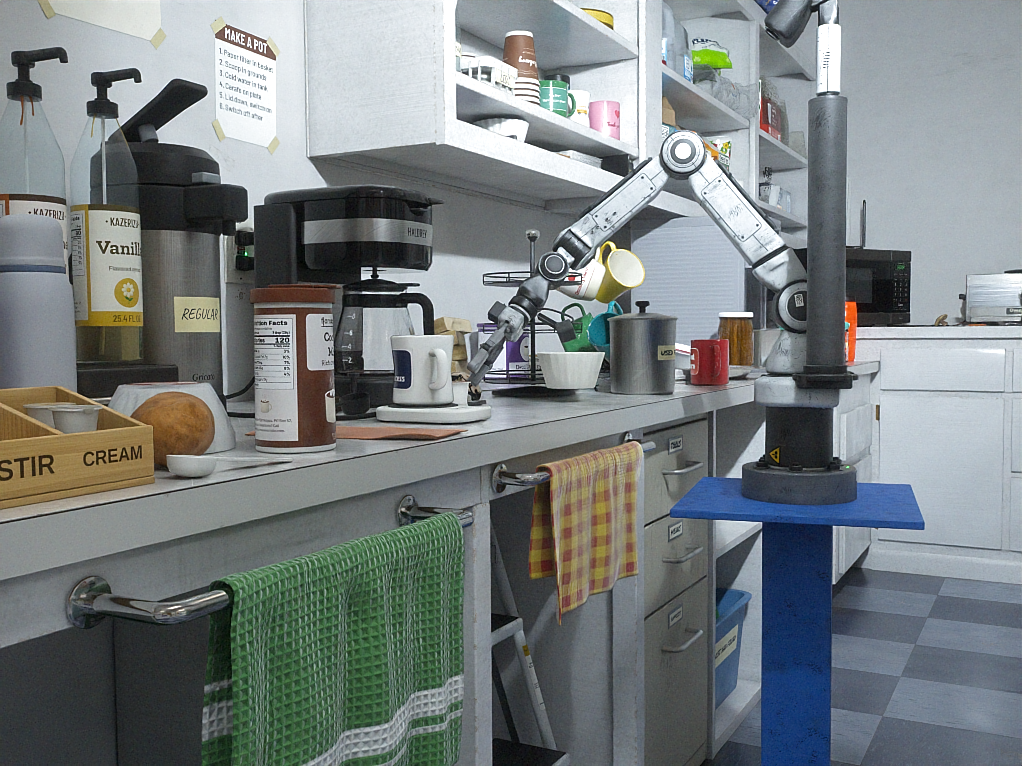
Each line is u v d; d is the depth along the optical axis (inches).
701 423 80.12
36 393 32.36
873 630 119.97
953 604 131.01
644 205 61.31
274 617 30.12
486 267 99.31
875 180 170.58
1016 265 161.27
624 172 99.82
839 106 54.67
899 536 148.15
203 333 51.68
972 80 162.83
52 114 56.36
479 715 47.98
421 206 65.61
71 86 57.40
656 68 105.61
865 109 170.72
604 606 67.69
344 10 73.15
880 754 84.96
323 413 39.38
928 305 167.72
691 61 123.36
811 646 59.43
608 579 55.53
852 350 145.72
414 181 87.62
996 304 147.83
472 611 47.54
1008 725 90.93
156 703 59.03
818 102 54.89
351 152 73.78
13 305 35.25
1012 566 141.46
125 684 60.19
